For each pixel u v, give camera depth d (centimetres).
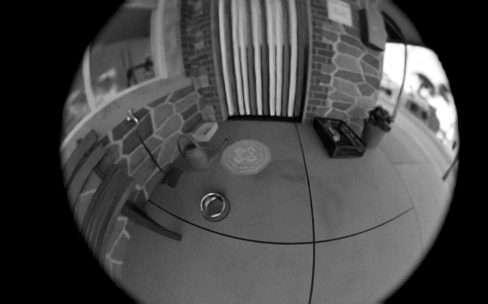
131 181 21.3
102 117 19.8
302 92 133.2
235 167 85.5
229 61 106.3
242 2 53.9
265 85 123.1
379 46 40.0
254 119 150.9
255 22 73.3
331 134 96.5
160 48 57.2
